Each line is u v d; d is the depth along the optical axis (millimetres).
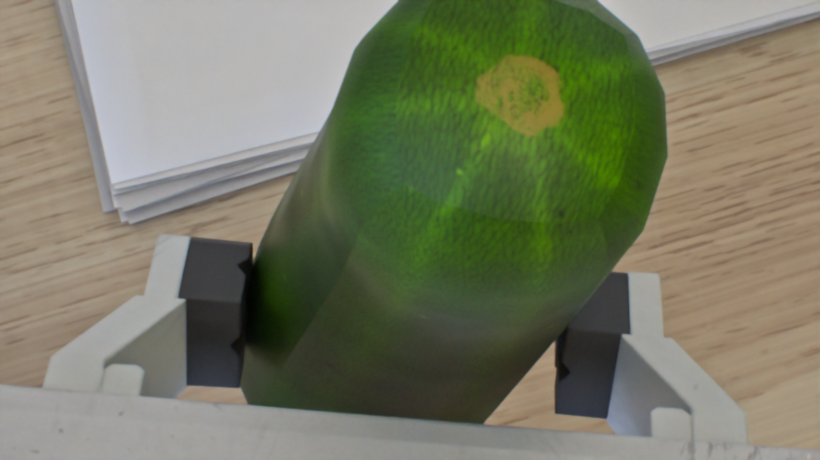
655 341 320
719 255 589
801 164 596
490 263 238
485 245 236
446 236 236
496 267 239
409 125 234
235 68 601
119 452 282
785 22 604
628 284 331
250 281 337
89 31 607
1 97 616
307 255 297
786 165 596
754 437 573
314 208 285
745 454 290
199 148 594
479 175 232
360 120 239
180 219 601
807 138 598
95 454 282
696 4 599
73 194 606
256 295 332
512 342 285
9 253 601
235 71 601
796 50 606
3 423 285
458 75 232
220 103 598
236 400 585
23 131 612
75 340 311
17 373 591
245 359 342
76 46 610
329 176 258
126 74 602
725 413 307
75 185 606
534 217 233
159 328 317
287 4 606
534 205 233
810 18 605
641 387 319
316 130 594
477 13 236
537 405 580
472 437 289
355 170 242
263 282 327
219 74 601
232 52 602
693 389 311
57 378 304
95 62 604
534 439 290
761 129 599
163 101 599
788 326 582
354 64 247
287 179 603
